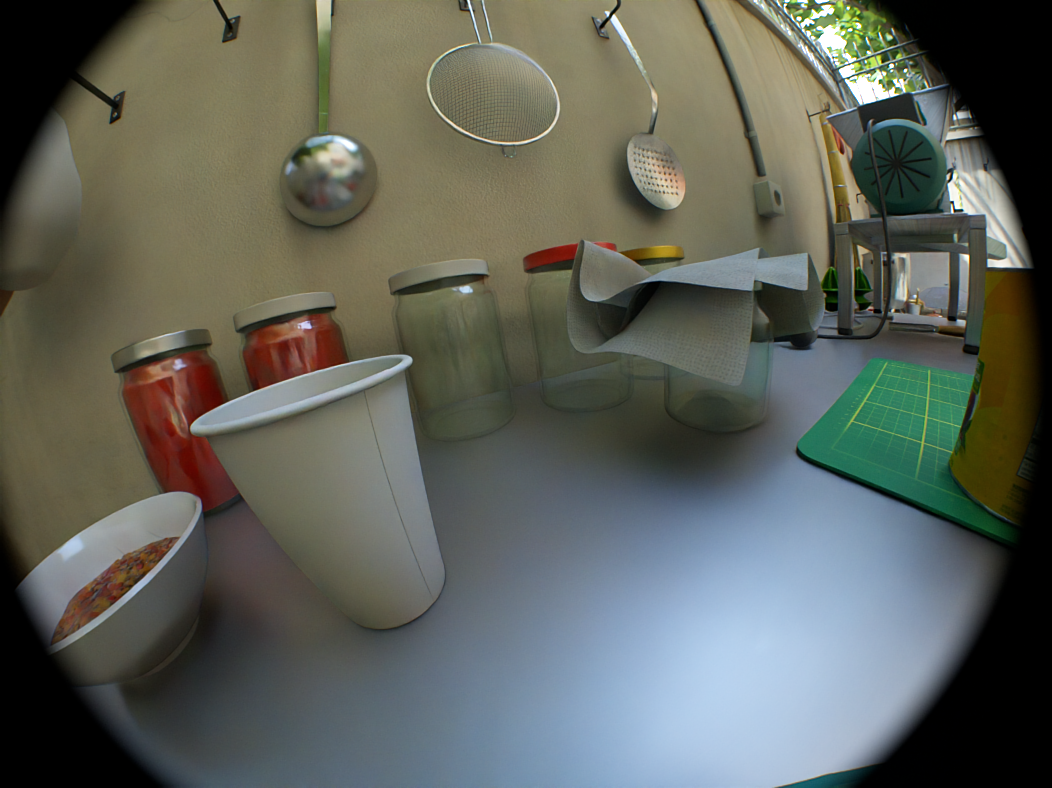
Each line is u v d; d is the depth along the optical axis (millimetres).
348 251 275
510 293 342
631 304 179
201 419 55
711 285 120
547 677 58
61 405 149
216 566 99
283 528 57
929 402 95
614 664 58
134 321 193
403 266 298
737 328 121
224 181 203
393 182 272
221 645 58
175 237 196
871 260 638
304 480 54
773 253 511
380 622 75
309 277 267
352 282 284
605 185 349
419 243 298
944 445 62
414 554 79
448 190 293
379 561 69
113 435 196
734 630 55
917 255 880
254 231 233
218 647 57
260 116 196
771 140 458
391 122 252
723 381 121
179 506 90
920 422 86
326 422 56
